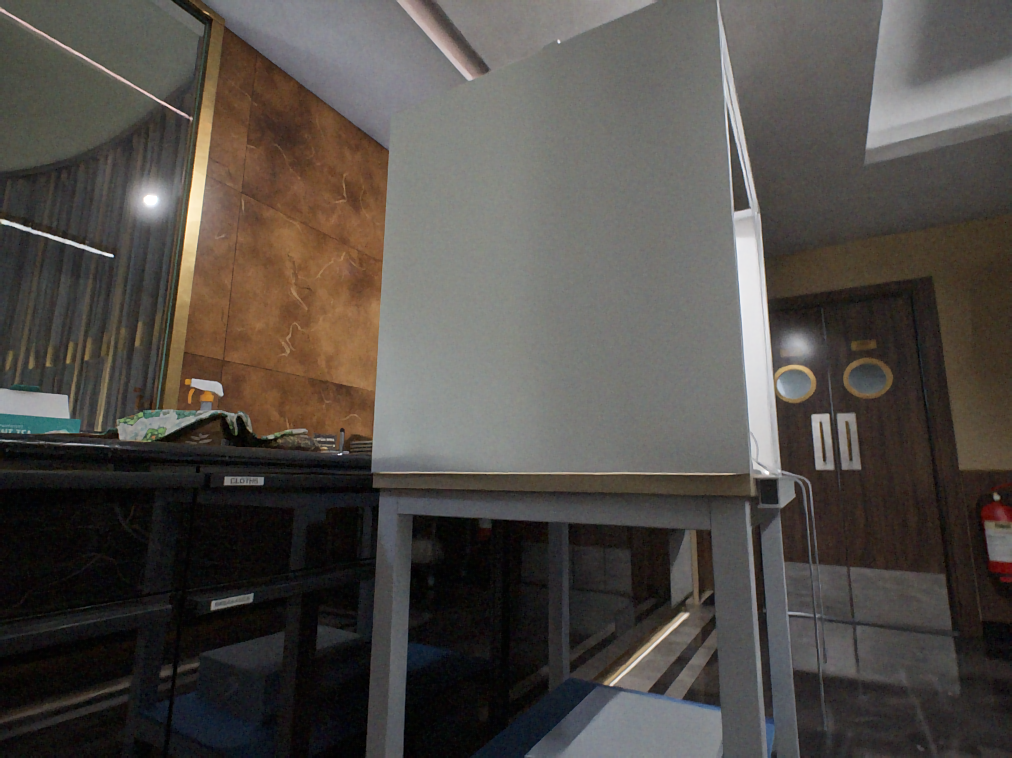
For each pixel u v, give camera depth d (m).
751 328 1.542
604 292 0.858
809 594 3.371
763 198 3.002
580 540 2.101
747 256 1.580
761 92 2.187
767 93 2.192
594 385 0.840
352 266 2.285
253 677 0.895
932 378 3.182
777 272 3.739
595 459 0.819
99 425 2.149
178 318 1.613
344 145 2.304
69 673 0.683
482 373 0.949
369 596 1.131
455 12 1.828
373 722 0.961
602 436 0.820
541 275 0.921
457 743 1.339
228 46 1.863
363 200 2.376
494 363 0.940
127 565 0.750
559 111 0.959
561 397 0.865
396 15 1.808
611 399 0.822
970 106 2.590
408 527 1.037
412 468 0.991
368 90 2.159
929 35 2.187
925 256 3.313
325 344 2.123
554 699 1.457
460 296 1.002
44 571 0.670
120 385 2.087
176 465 0.818
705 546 3.679
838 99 2.222
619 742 0.982
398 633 0.989
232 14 1.811
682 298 0.794
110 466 0.742
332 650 1.038
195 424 1.021
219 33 1.809
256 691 0.898
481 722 1.437
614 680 2.237
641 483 0.785
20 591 0.649
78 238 2.707
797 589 3.408
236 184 1.846
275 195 1.979
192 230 1.673
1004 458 2.975
